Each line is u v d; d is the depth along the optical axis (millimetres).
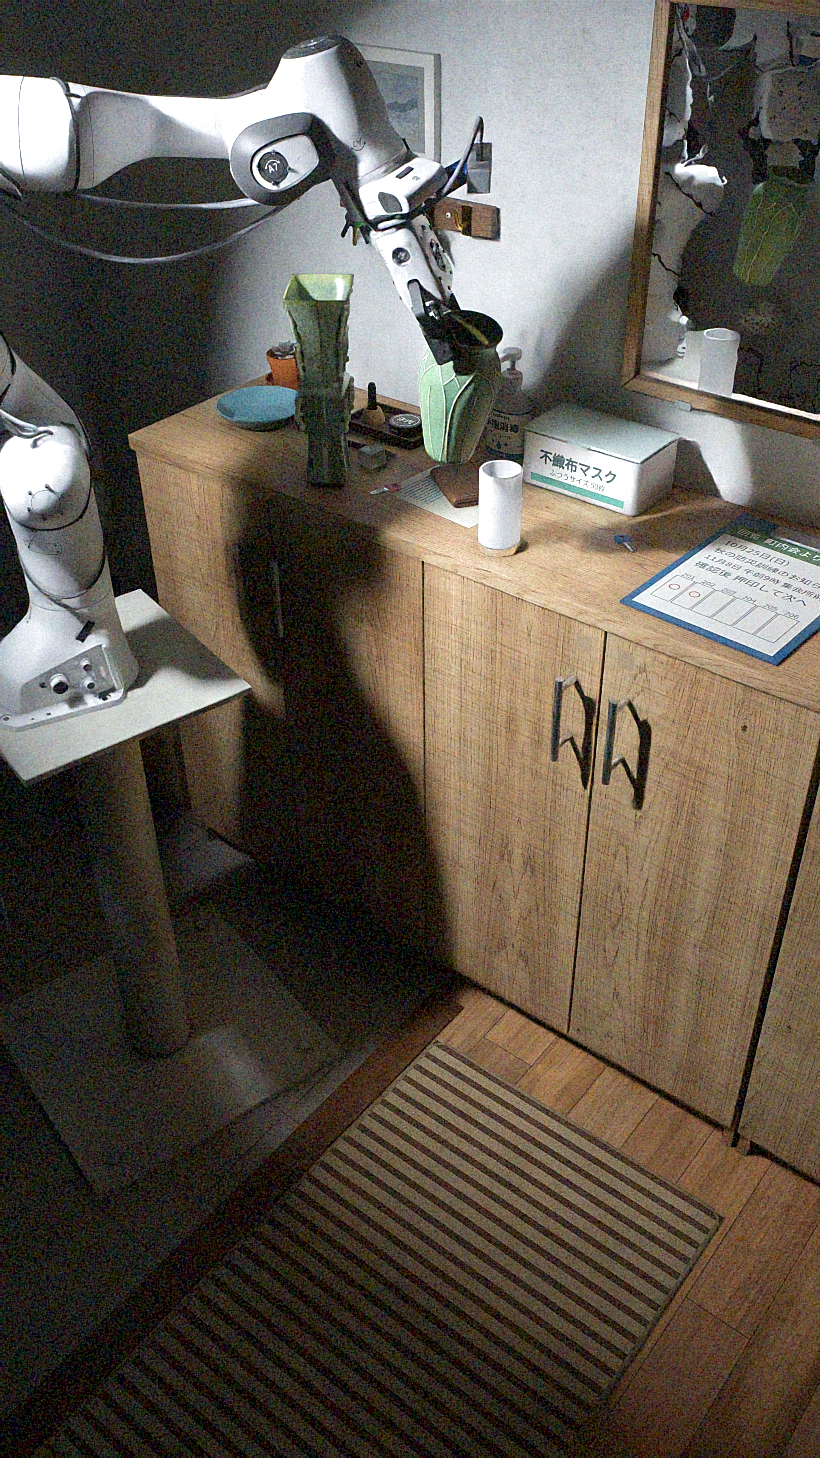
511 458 2013
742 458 1885
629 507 1874
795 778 1612
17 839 2722
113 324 2659
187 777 2588
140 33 2221
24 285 2590
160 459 2114
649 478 1865
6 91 1296
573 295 1931
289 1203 2017
